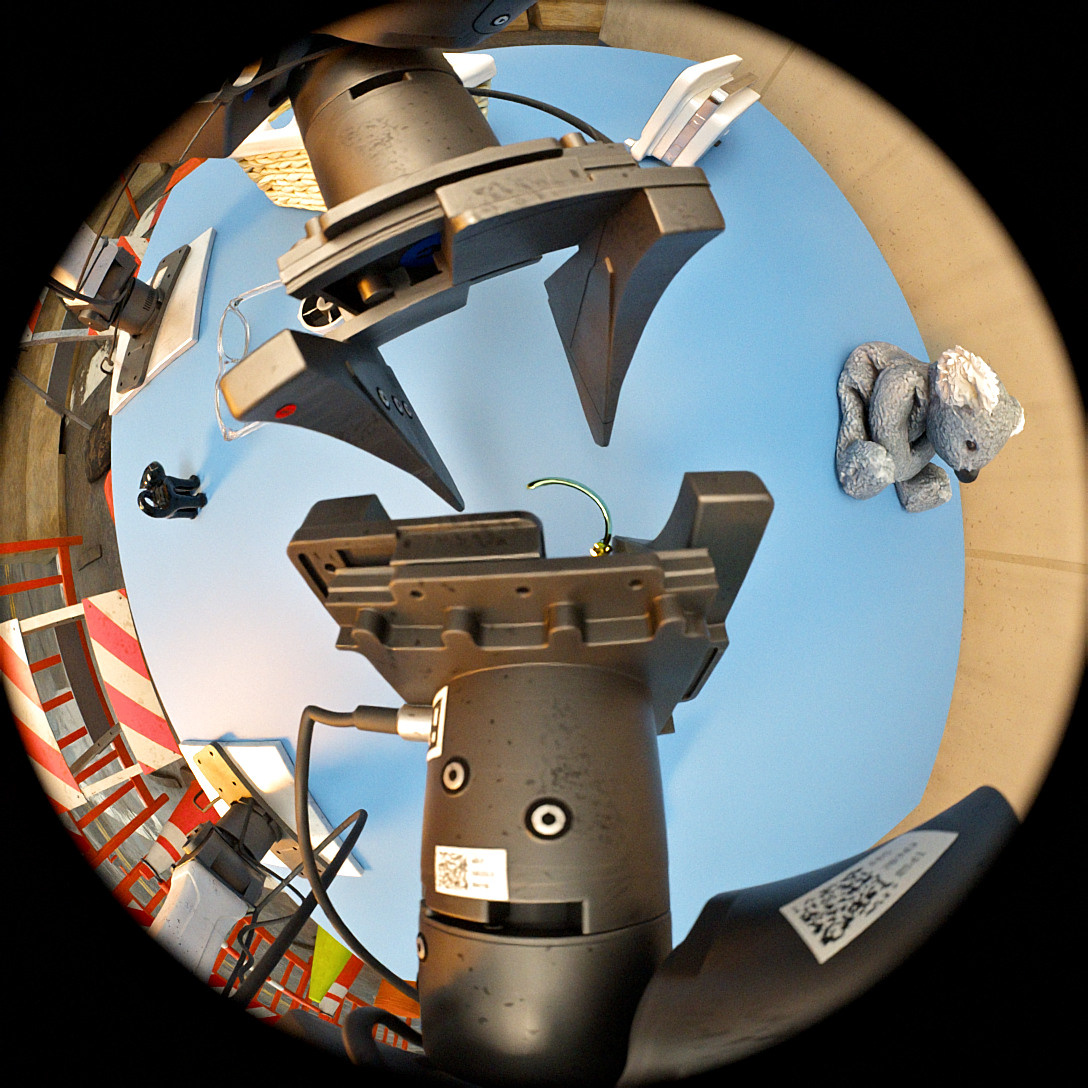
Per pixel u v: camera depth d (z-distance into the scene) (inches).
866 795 13.27
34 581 20.56
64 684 38.38
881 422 9.70
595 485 11.48
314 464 11.01
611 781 2.51
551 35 34.63
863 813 13.42
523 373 11.18
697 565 2.92
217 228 9.77
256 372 2.19
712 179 10.93
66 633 24.47
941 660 13.03
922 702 13.10
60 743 16.45
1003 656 15.95
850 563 12.14
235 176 9.40
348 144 2.09
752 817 12.68
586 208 2.50
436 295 3.99
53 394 20.60
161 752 27.42
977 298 11.54
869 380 10.15
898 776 13.45
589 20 29.04
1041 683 9.30
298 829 3.29
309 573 3.39
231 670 11.21
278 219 10.10
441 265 3.76
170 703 11.10
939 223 10.70
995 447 5.60
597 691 3.02
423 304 4.17
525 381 11.20
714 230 2.45
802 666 12.26
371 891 12.09
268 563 11.10
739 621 11.97
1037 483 11.09
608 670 3.21
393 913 12.24
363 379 3.64
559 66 9.89
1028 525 12.93
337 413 3.48
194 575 10.92
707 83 5.78
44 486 29.48
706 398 11.49
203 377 10.46
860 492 10.68
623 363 4.89
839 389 11.39
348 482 11.11
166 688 11.05
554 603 2.88
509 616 3.00
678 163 9.85
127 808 41.40
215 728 11.29
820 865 13.56
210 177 9.10
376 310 3.82
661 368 11.36
